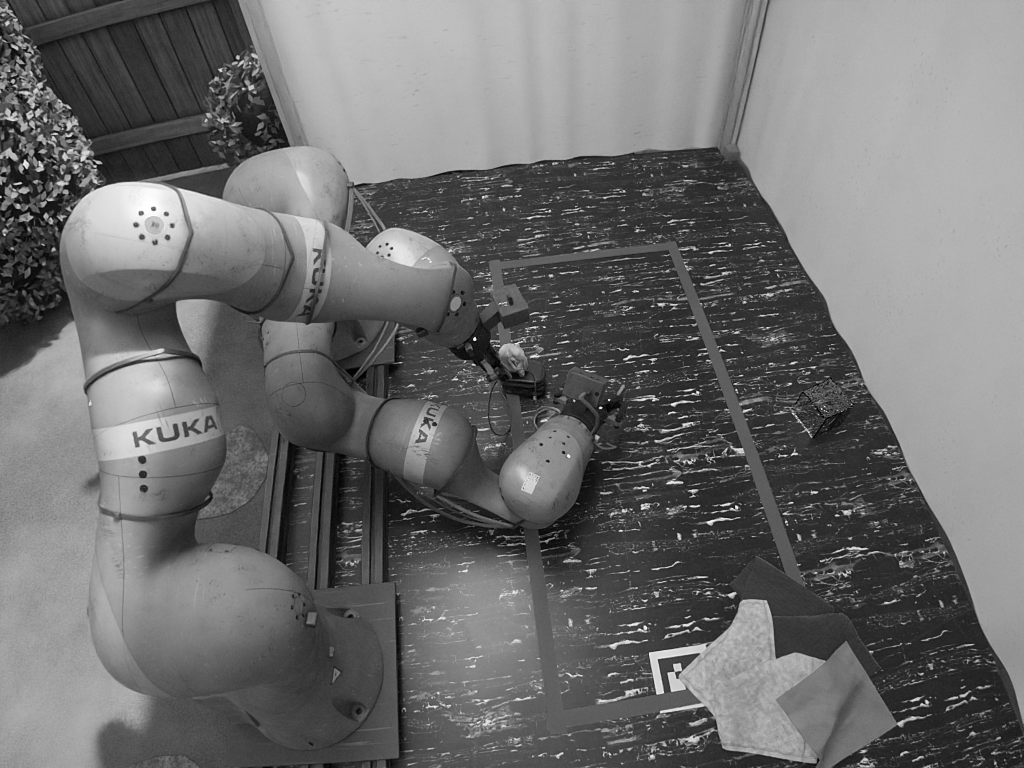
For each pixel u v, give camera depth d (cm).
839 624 94.8
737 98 161.9
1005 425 86.6
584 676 95.1
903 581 100.0
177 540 62.4
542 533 110.3
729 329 136.4
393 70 149.5
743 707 89.2
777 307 139.6
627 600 102.1
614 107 165.4
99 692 165.3
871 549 104.0
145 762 153.1
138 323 61.3
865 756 84.0
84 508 203.9
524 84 157.5
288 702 72.9
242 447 216.1
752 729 87.9
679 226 158.2
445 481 94.0
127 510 55.9
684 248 153.0
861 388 124.8
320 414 90.1
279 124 229.2
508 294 96.4
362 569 103.8
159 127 296.2
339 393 94.0
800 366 129.2
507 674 96.0
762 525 108.5
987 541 93.2
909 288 107.3
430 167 175.2
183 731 159.0
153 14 253.3
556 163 177.7
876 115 108.5
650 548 107.4
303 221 71.5
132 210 51.7
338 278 72.7
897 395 115.8
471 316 93.3
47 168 211.9
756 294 142.4
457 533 111.2
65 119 218.0
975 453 94.1
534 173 175.2
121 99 282.9
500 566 107.0
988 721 84.4
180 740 157.4
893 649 93.3
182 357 61.5
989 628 91.5
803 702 88.0
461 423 95.7
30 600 183.1
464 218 164.6
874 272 117.5
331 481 114.4
